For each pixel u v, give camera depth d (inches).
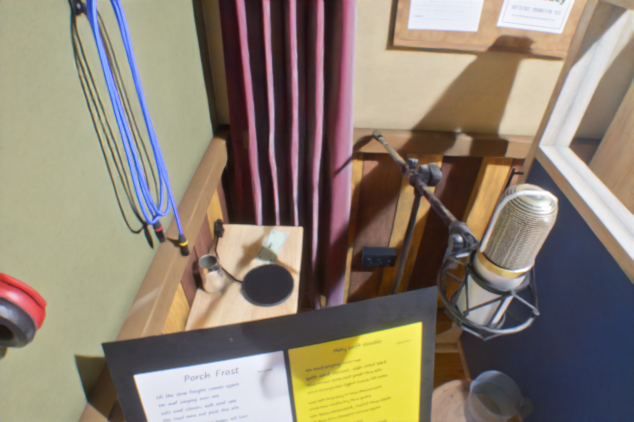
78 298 21.30
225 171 55.89
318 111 42.84
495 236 12.70
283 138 51.02
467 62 45.67
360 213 61.83
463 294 15.17
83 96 21.32
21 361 16.70
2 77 15.35
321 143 47.06
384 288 74.29
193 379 20.21
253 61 41.51
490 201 59.64
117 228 25.81
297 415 22.40
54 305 19.16
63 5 18.96
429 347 23.38
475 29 42.48
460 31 42.72
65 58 19.47
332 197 51.04
